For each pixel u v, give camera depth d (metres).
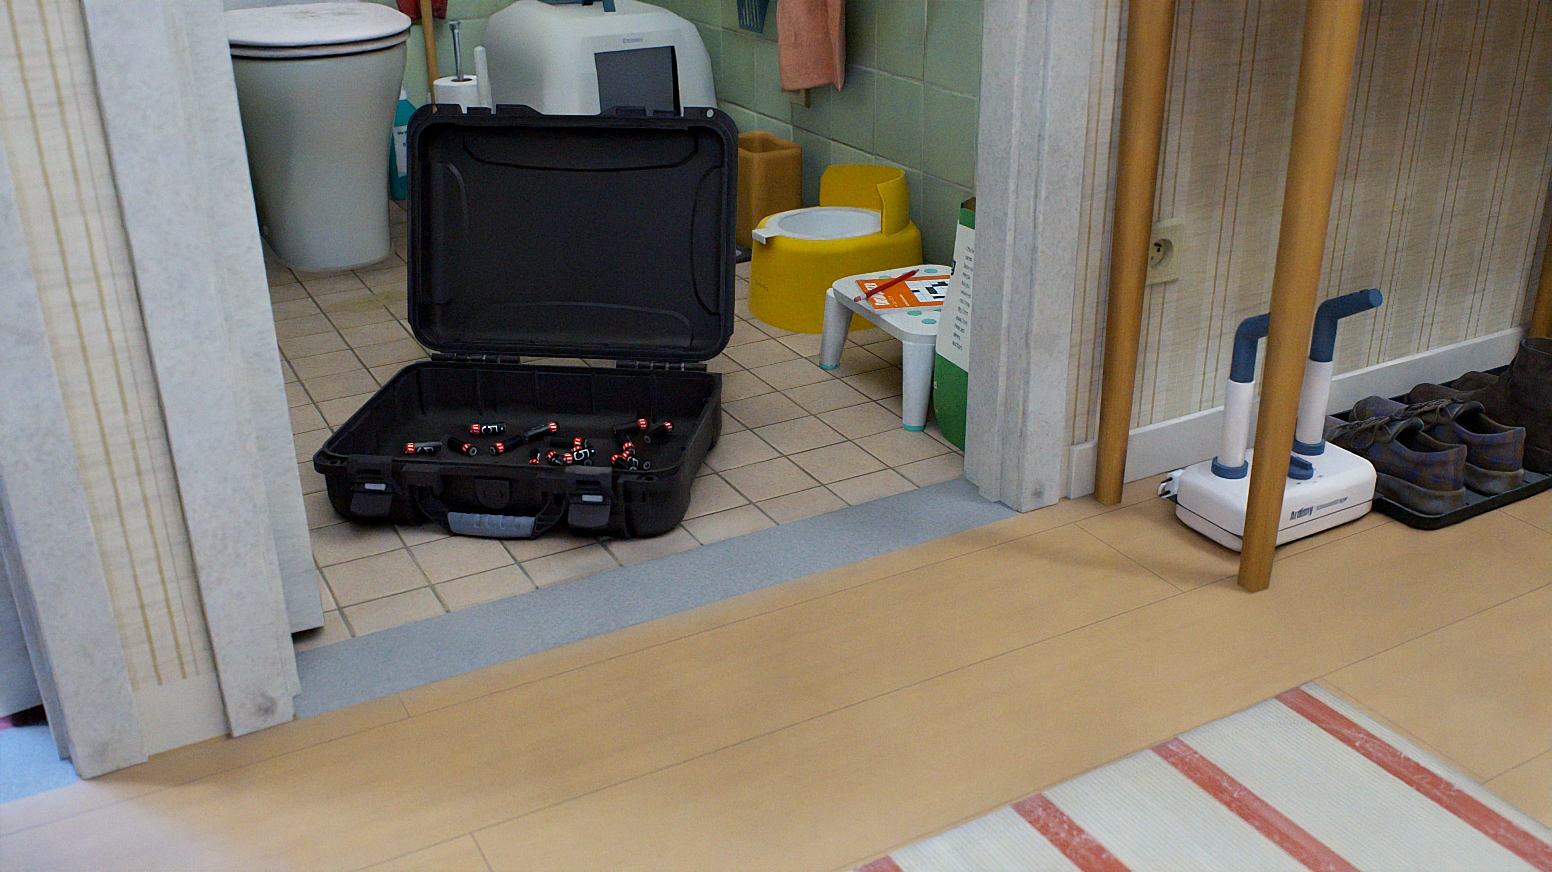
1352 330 1.931
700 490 1.799
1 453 1.134
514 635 1.481
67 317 1.133
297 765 1.287
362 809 1.229
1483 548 1.634
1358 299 1.592
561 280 2.000
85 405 1.164
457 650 1.455
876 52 2.482
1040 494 1.731
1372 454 1.749
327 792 1.251
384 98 2.552
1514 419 1.817
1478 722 1.325
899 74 2.431
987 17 1.577
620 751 1.302
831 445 1.923
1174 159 1.657
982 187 1.653
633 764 1.284
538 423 1.968
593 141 1.964
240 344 1.330
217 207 1.276
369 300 2.511
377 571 1.615
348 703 1.375
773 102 2.849
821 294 2.303
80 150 1.094
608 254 1.986
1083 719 1.339
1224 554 1.630
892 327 1.962
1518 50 1.893
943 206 2.398
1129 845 1.169
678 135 1.943
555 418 1.970
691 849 1.178
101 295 1.140
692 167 1.954
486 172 1.994
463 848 1.182
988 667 1.422
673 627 1.499
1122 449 1.720
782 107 2.820
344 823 1.212
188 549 1.250
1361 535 1.667
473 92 2.776
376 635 1.486
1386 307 1.949
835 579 1.588
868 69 2.516
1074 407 1.723
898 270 2.172
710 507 1.755
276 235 2.706
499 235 2.003
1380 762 1.264
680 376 1.934
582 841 1.189
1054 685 1.392
